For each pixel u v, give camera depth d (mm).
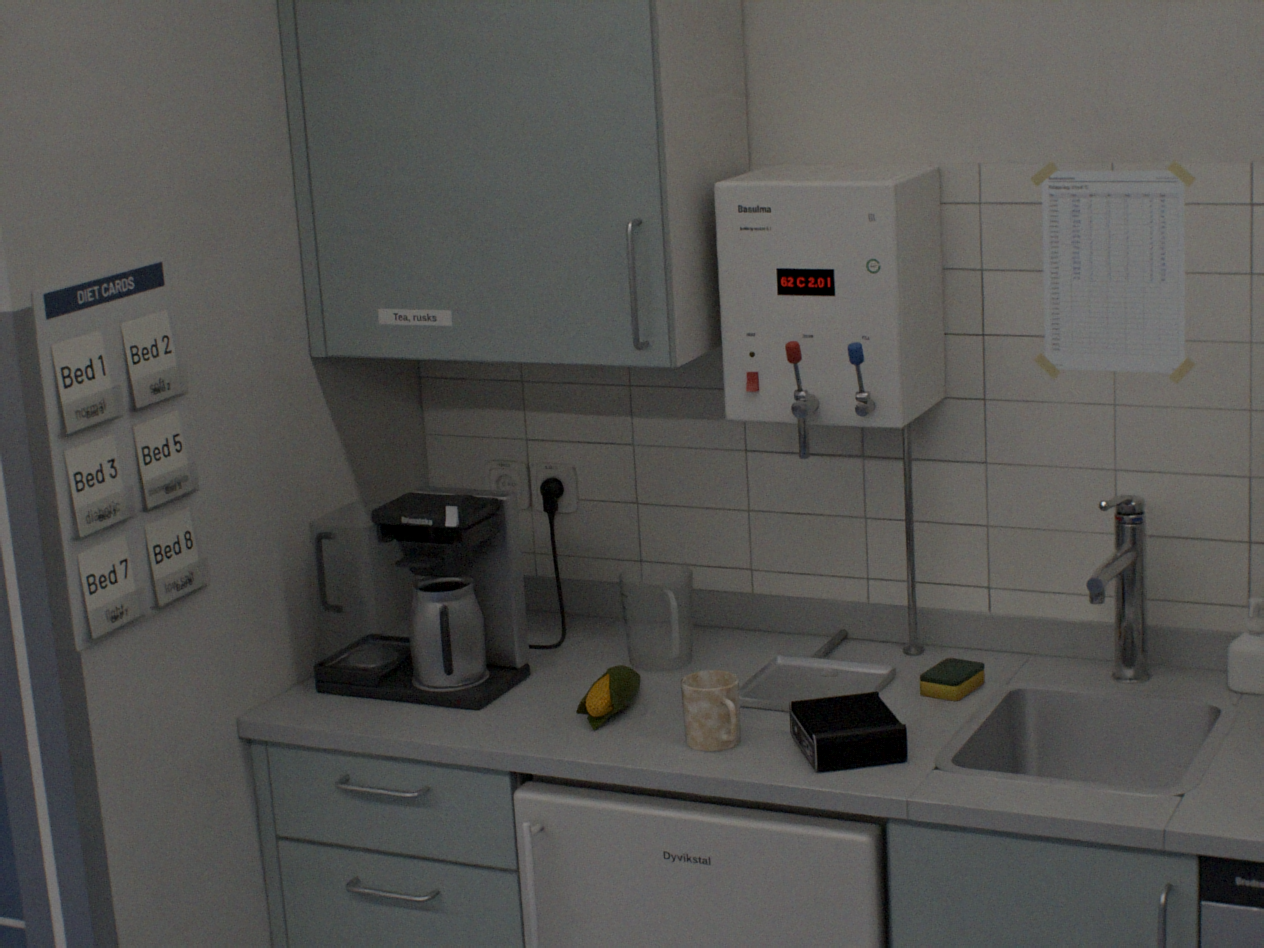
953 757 3117
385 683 3491
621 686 3338
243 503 3428
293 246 3513
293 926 3526
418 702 3451
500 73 3301
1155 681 3357
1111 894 2918
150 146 3179
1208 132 3212
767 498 3649
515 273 3373
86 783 3121
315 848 3467
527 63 3279
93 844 3142
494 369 3808
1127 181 3273
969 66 3337
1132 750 3314
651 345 3306
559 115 3277
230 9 3331
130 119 3136
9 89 2909
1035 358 3399
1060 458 3421
